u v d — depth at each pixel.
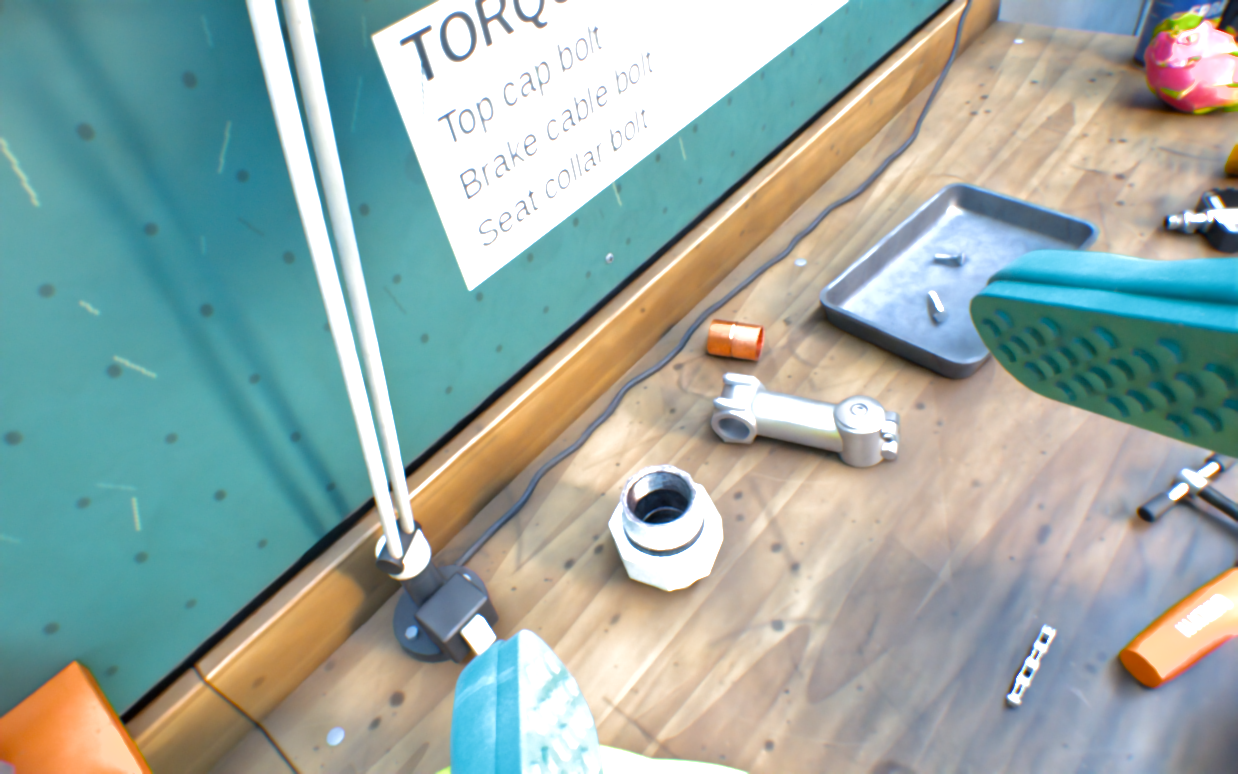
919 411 0.609
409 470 0.575
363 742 0.496
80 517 0.379
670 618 0.520
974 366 0.607
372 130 0.421
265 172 0.386
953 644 0.477
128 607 0.417
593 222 0.589
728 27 0.626
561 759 0.084
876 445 0.562
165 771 0.470
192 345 0.391
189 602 0.445
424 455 0.580
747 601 0.519
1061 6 1.372
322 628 0.526
